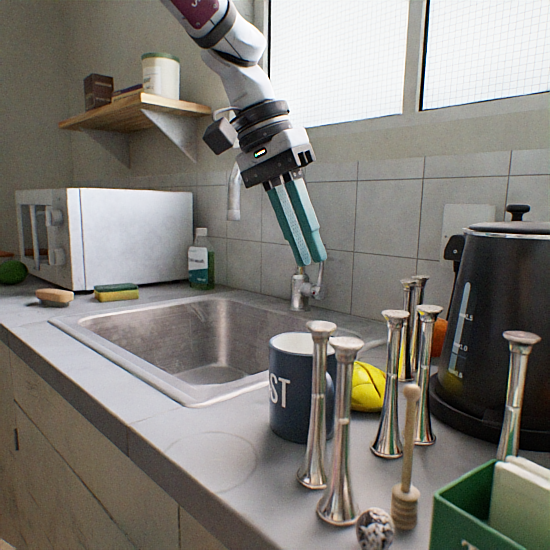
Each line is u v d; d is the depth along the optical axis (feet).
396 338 1.355
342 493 1.099
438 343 2.268
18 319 2.947
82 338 2.519
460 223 2.466
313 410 1.232
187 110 4.035
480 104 2.725
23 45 6.209
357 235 3.116
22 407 3.025
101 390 1.859
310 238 1.671
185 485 1.309
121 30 5.303
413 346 2.133
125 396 1.806
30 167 6.483
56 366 2.122
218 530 1.203
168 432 1.528
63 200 3.583
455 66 2.878
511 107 2.602
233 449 1.430
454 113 2.845
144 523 1.758
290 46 3.875
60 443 2.470
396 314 1.334
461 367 1.589
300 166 1.659
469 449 1.455
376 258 3.024
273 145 1.572
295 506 1.164
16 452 3.320
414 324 2.124
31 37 6.261
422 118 3.003
